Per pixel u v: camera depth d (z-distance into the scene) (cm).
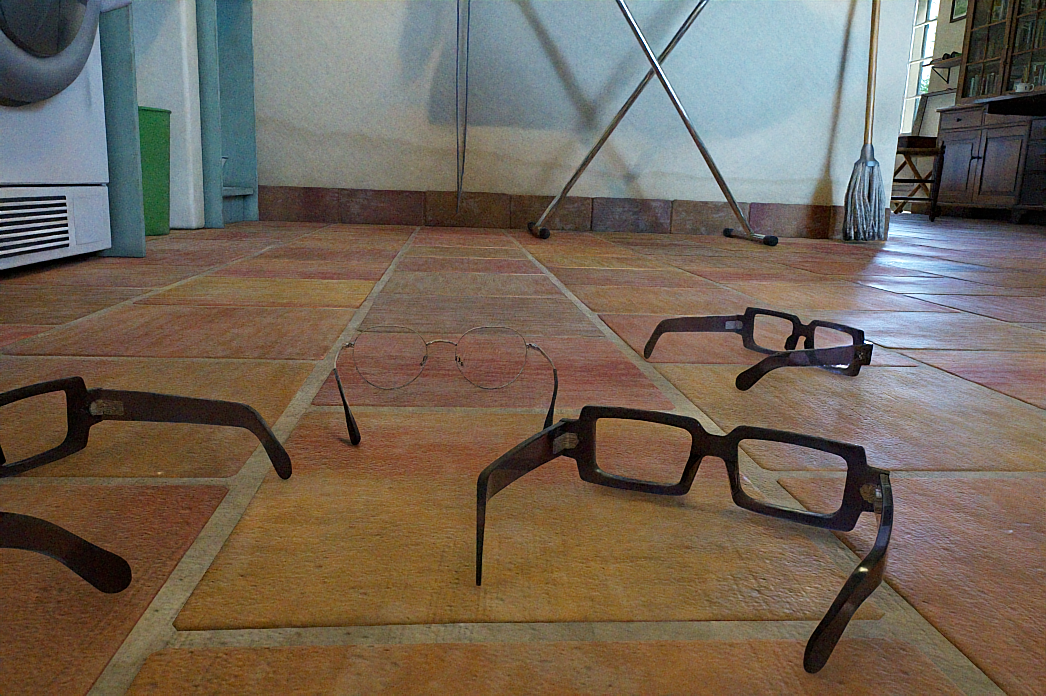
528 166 256.9
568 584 30.1
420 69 248.2
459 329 80.5
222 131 241.9
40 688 23.0
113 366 60.5
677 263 160.9
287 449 43.6
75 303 87.5
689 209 263.1
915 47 820.3
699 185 262.9
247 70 239.1
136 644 25.5
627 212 261.4
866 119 247.0
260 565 30.6
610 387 59.9
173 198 197.7
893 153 266.3
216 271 120.1
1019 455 47.4
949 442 49.5
